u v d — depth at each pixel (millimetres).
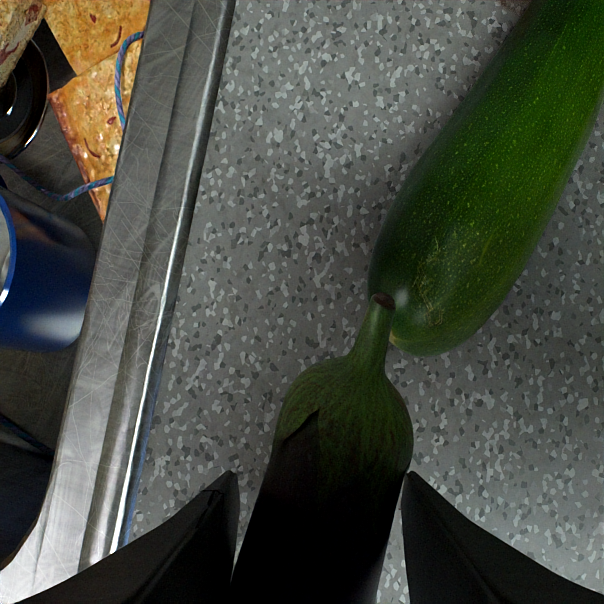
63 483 232
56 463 233
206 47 243
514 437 228
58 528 231
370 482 118
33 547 231
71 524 231
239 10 248
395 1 245
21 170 426
